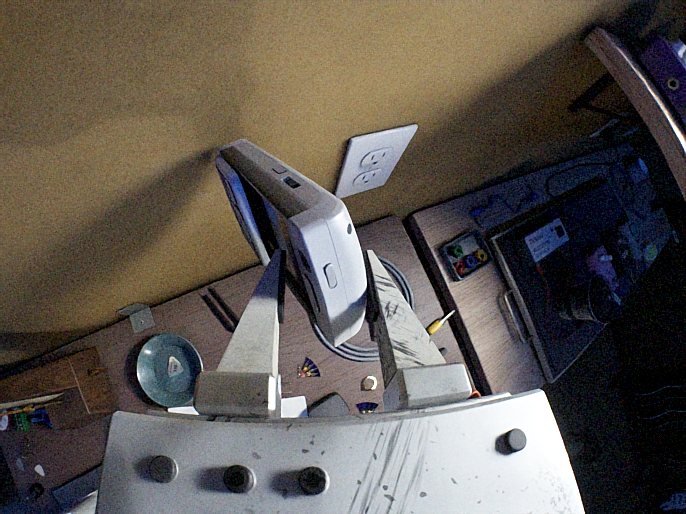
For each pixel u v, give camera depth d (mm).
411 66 172
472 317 534
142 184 168
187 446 50
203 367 398
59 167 112
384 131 240
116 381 363
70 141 103
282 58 130
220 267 401
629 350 1342
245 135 177
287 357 425
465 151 367
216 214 258
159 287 359
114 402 344
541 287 542
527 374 526
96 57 76
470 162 420
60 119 89
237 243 347
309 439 56
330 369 431
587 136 545
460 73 195
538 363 537
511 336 540
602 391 1424
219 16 91
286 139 201
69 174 121
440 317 481
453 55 171
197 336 408
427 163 358
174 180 183
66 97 82
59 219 144
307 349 433
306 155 233
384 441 57
